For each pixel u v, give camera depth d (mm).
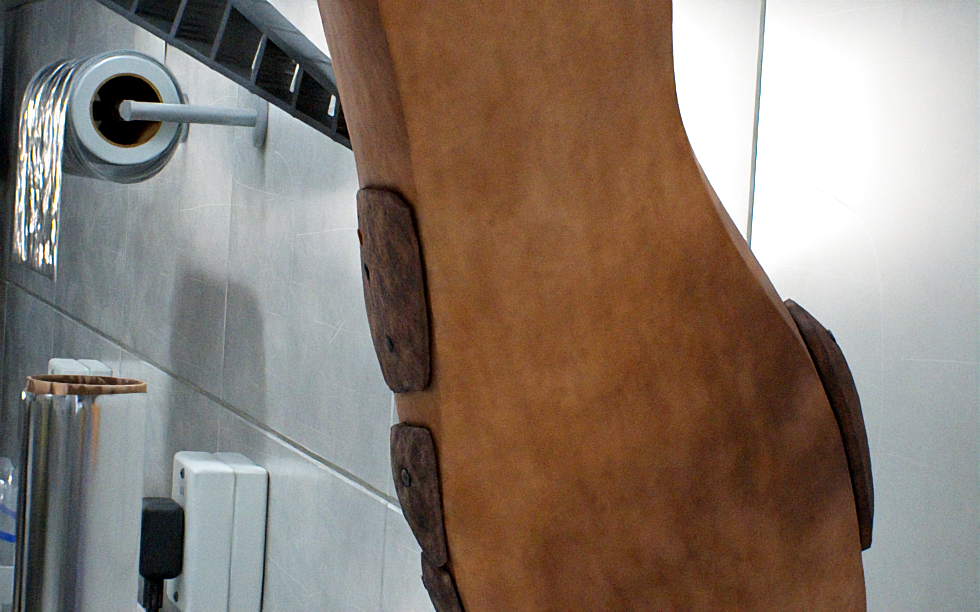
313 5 1513
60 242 2581
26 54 2947
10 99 3093
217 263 1768
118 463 843
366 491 1343
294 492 1505
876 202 765
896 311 749
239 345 1681
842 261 786
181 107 1624
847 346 780
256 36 586
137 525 853
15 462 2877
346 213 1411
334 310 1428
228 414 1707
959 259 712
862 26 780
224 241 1747
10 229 3028
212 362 1770
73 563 839
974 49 709
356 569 1354
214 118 1628
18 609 847
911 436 736
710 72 899
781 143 835
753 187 860
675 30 934
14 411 2908
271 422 1575
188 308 1869
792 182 825
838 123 793
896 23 757
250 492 1570
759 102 858
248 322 1656
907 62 749
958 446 708
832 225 794
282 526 1532
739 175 869
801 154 819
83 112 1625
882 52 765
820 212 803
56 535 839
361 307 1369
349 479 1384
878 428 757
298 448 1507
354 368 1378
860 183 776
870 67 773
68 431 837
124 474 845
